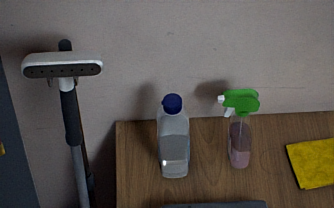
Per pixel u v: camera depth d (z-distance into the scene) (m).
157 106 2.035
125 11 1.772
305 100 2.044
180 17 1.794
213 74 1.949
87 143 2.142
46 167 2.219
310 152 1.975
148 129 2.045
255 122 2.052
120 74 1.933
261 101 2.039
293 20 1.818
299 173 1.936
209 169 1.964
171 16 1.790
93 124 2.079
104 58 1.887
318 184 1.916
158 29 1.820
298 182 1.923
